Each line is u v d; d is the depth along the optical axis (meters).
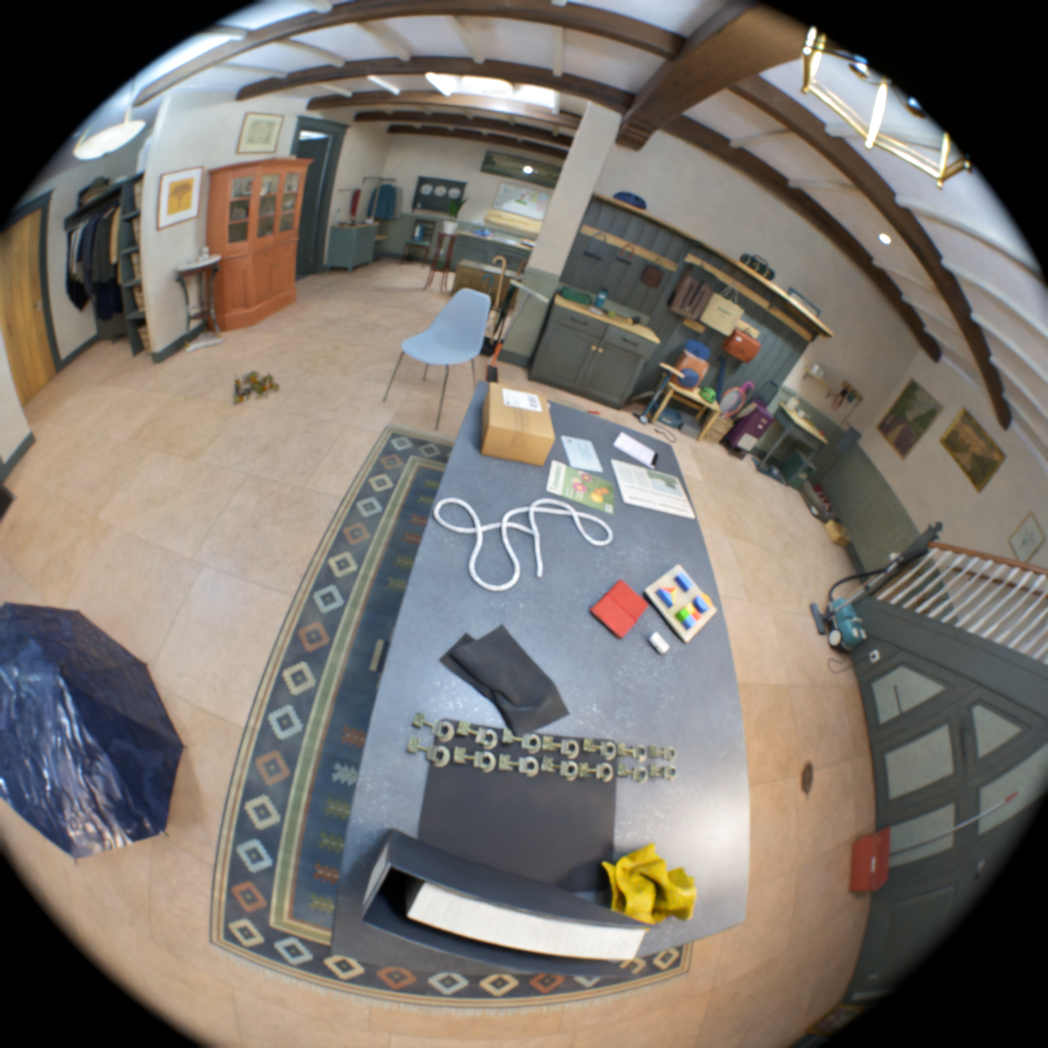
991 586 1.210
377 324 3.264
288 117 1.504
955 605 1.640
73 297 1.322
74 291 1.288
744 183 1.651
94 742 0.463
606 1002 0.566
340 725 1.164
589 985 0.637
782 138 0.749
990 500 1.288
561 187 2.000
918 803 0.904
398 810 0.480
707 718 0.727
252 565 1.434
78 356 1.886
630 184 1.954
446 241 5.261
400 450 2.141
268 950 0.479
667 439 3.247
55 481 1.149
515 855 0.471
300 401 2.210
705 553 1.090
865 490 3.106
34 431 1.198
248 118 1.084
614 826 0.534
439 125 3.198
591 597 0.861
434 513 0.880
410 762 0.539
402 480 1.994
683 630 0.861
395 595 1.565
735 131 1.038
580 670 0.735
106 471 1.378
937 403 1.925
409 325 3.399
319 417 2.154
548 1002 0.568
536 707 0.642
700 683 0.784
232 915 0.524
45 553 0.918
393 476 1.995
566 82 1.104
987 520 1.329
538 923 0.211
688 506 1.210
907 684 1.501
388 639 1.434
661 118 1.085
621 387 3.089
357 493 1.852
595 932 0.208
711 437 3.487
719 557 2.372
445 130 3.340
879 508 2.865
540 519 0.975
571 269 2.638
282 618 1.343
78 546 1.066
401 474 2.020
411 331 3.305
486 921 0.205
